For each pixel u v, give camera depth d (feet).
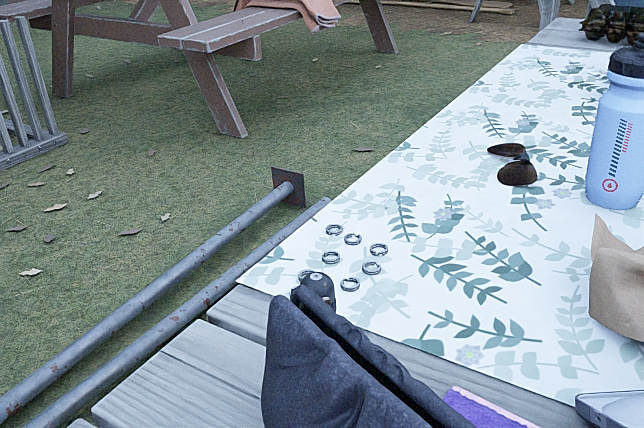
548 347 1.738
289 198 6.192
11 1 15.606
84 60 11.567
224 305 1.989
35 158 7.559
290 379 1.228
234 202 6.314
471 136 3.093
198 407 1.613
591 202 2.451
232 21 7.344
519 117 3.290
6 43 7.089
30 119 7.571
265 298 2.012
